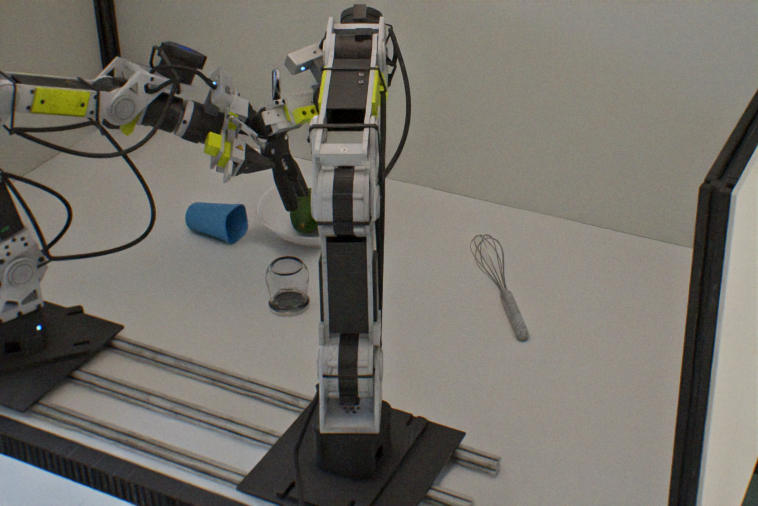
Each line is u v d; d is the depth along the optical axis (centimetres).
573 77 215.0
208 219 220.3
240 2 240.8
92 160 250.4
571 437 174.3
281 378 186.9
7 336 184.4
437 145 233.9
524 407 180.2
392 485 162.4
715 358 121.6
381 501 159.8
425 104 231.3
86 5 252.4
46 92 174.8
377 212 153.1
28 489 241.8
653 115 211.2
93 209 232.8
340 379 157.8
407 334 196.5
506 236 222.6
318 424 162.0
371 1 227.2
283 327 198.5
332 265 156.6
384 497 160.4
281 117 181.5
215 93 189.2
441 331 197.1
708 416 124.9
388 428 165.2
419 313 201.6
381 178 157.9
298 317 200.9
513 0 214.0
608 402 181.0
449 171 235.2
